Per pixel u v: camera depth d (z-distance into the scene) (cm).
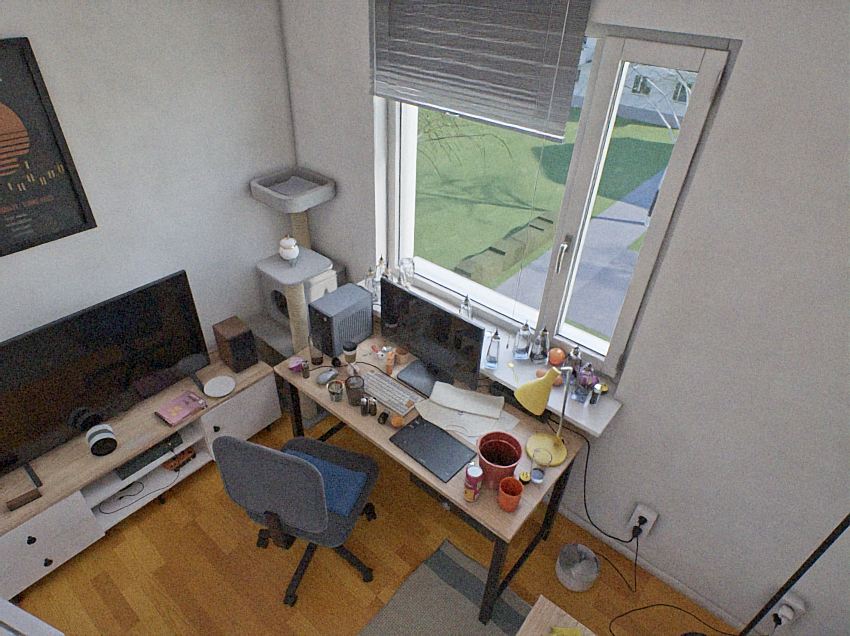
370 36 207.2
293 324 263.9
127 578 230.9
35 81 179.9
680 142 160.0
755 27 131.1
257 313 305.1
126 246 229.9
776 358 162.8
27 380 200.2
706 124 155.2
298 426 261.2
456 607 224.7
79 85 192.0
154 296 226.4
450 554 243.6
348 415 215.4
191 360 255.8
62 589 226.3
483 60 179.9
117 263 229.9
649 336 188.4
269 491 178.0
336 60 229.7
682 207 170.0
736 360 171.4
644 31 155.2
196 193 244.8
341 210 274.3
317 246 304.2
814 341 153.7
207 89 228.6
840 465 164.3
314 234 300.7
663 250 180.3
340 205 273.0
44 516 207.2
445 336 210.3
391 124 236.9
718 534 206.8
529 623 180.6
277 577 233.3
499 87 179.7
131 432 236.6
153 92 212.3
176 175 233.9
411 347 228.8
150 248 238.7
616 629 219.8
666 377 191.2
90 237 216.8
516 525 177.1
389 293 222.1
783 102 134.0
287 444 236.6
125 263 232.7
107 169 211.0
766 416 173.1
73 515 217.2
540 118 175.1
